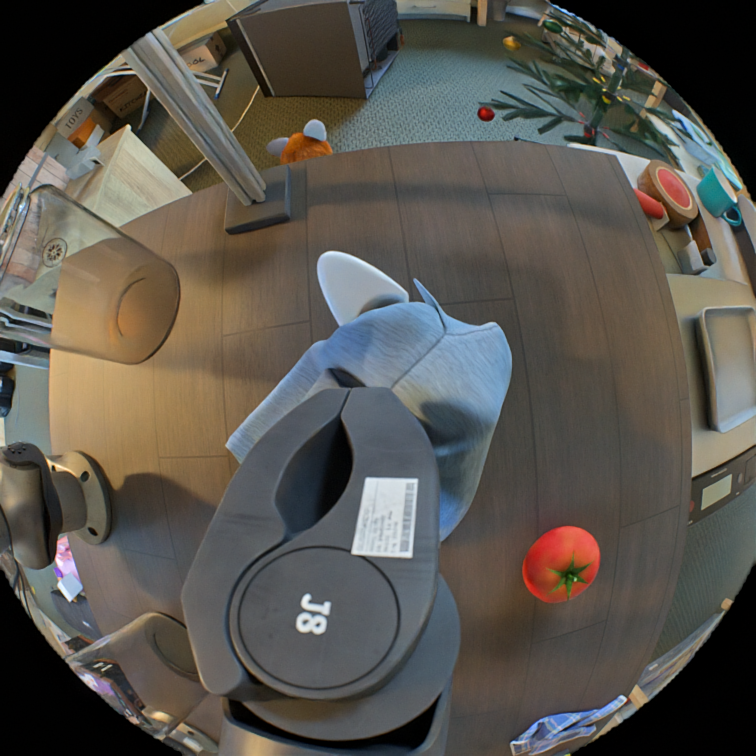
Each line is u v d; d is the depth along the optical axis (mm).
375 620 64
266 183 271
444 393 170
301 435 118
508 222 258
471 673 225
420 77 1260
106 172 570
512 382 247
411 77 1264
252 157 1291
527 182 260
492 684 221
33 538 166
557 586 187
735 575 817
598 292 246
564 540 196
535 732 196
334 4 649
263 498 94
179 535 262
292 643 60
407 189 270
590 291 247
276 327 269
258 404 265
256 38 857
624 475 230
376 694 57
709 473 303
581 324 245
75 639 1069
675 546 214
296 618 65
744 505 891
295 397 258
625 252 245
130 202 710
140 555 265
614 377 239
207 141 184
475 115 1208
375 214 270
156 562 263
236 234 282
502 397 171
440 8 1179
